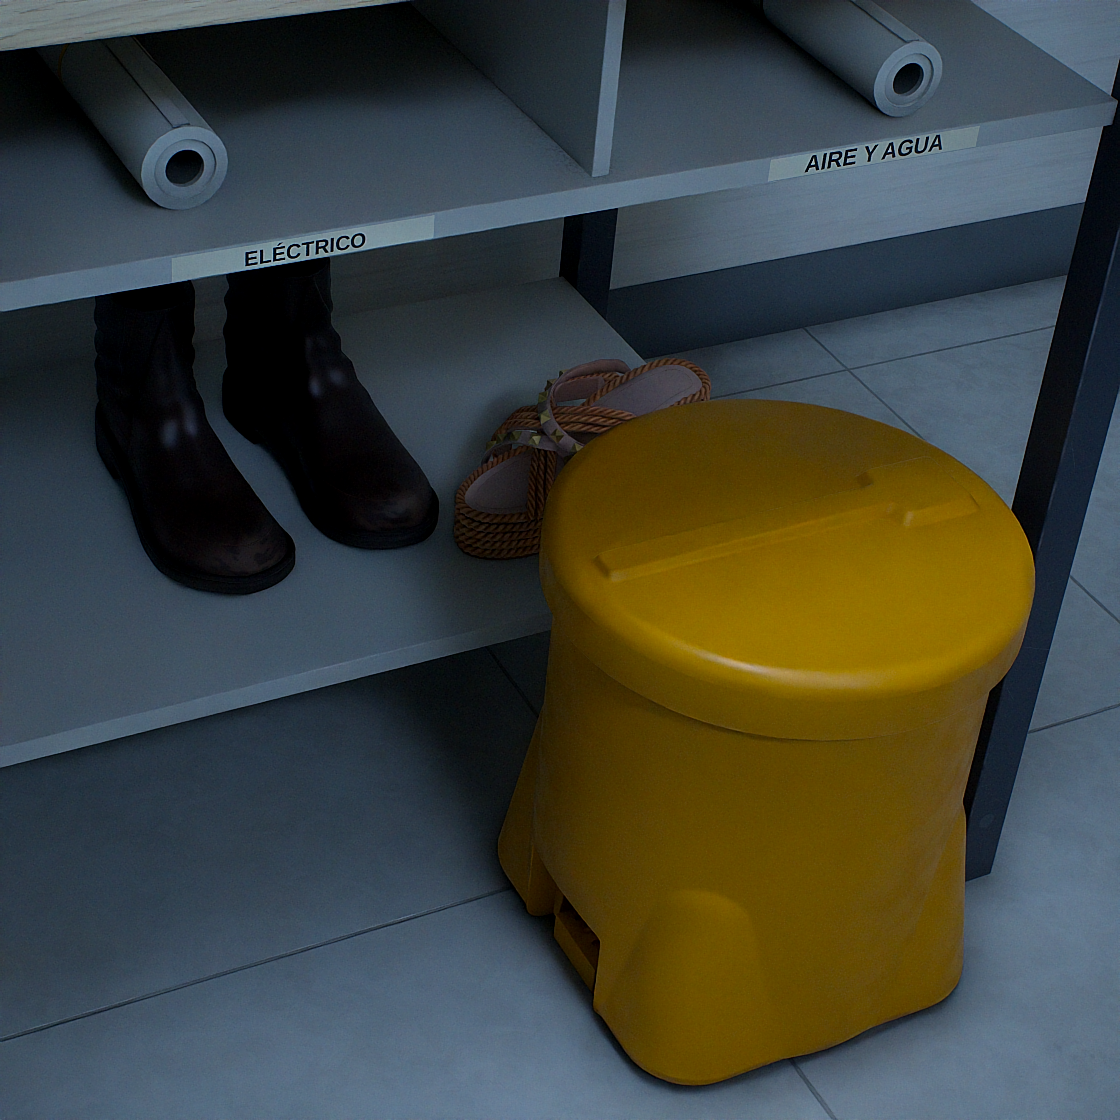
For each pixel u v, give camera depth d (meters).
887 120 1.490
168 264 1.276
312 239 1.310
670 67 1.528
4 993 1.763
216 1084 1.708
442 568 1.945
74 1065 1.712
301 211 1.327
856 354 2.638
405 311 2.281
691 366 1.988
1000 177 2.687
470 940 1.848
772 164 1.436
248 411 2.055
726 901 1.654
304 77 1.470
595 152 1.381
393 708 2.070
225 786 1.970
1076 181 2.750
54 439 2.052
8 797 1.937
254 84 1.456
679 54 1.546
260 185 1.348
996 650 1.576
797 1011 1.728
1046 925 1.915
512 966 1.829
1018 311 2.750
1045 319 2.740
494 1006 1.793
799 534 1.645
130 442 1.957
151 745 2.004
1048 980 1.864
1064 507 1.719
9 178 1.330
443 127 1.429
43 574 1.894
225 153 1.309
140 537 1.934
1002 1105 1.754
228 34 1.514
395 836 1.937
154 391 1.916
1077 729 2.125
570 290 2.342
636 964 1.715
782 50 1.566
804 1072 1.765
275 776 1.985
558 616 1.619
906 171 2.613
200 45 1.496
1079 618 2.264
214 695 1.790
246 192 1.340
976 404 2.571
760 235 2.567
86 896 1.852
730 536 1.625
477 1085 1.728
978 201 2.693
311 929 1.843
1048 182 2.729
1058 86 1.555
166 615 1.864
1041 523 1.723
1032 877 1.960
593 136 1.377
